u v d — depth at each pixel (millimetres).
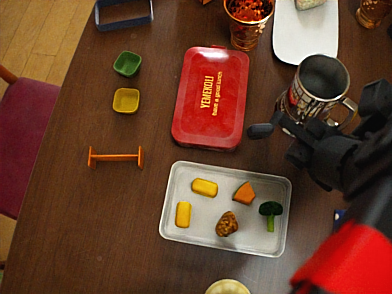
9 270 561
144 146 617
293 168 589
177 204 553
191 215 572
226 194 579
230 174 586
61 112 648
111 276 551
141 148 589
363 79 633
